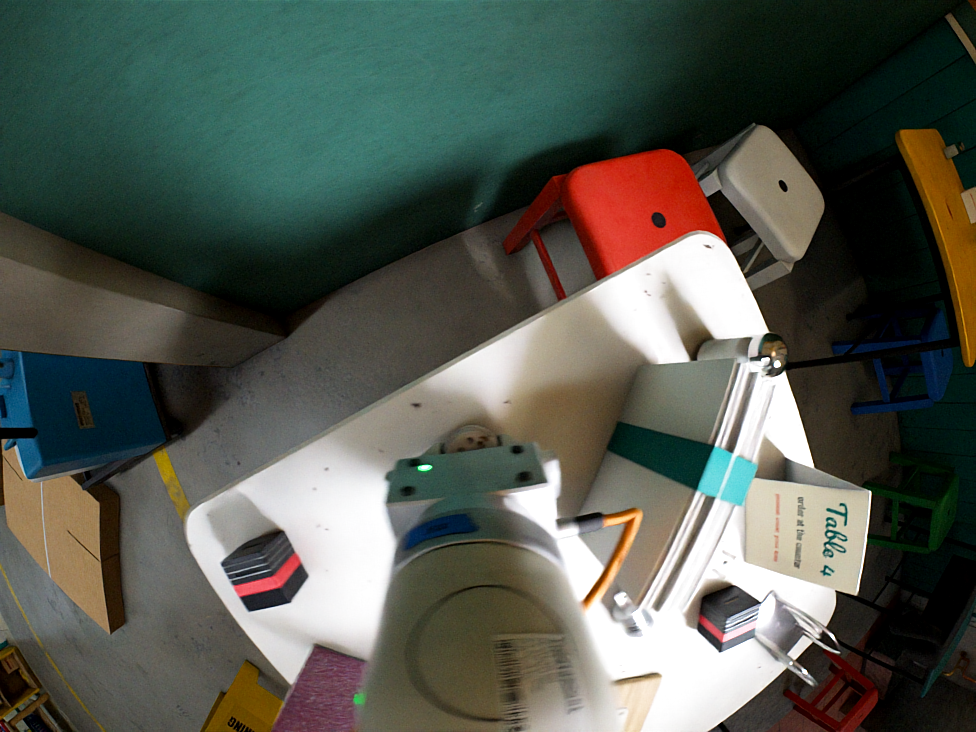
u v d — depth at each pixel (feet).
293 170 1.450
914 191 1.571
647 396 0.854
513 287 3.372
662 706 0.889
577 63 1.577
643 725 0.875
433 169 2.084
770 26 1.498
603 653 0.888
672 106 2.429
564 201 2.055
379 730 0.179
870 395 3.924
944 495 2.404
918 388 3.500
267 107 1.028
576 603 0.342
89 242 0.919
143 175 0.895
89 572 2.145
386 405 0.884
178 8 0.469
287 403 3.044
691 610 0.931
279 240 1.932
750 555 0.945
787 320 3.756
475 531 0.400
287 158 1.352
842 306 3.941
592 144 2.660
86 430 1.569
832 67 2.237
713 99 2.497
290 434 3.023
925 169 1.433
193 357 2.240
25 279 0.599
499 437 0.834
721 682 0.922
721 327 1.012
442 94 1.459
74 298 0.897
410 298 3.255
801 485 0.789
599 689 0.223
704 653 0.924
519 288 3.378
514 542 0.392
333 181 1.704
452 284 3.309
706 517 0.540
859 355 2.634
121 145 0.714
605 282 0.976
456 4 0.974
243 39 0.708
